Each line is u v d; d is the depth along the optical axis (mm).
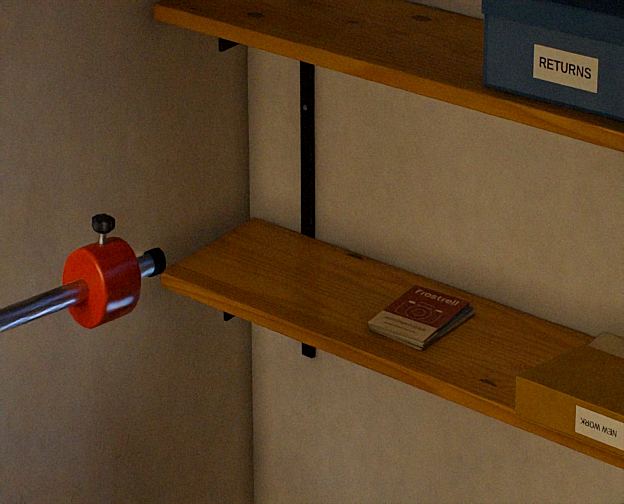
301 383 3324
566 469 2995
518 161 2919
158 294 3136
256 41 2847
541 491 3037
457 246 3033
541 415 2646
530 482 3047
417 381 2797
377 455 3248
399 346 2863
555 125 2538
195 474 3306
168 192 3113
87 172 2938
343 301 2997
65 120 2877
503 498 3091
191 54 3102
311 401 3319
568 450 2984
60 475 3006
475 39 2805
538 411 2648
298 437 3359
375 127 3085
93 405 3045
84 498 3065
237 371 3359
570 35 2523
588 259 2877
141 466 3175
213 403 3315
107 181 2981
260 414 3408
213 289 3038
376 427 3234
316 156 3181
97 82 2923
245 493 3443
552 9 2527
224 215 3250
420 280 3062
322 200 3195
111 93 2954
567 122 2525
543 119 2548
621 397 2624
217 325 3286
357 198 3144
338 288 3038
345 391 3261
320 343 2905
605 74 2505
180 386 3228
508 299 2992
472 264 3022
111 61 2941
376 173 3106
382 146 3085
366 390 3230
